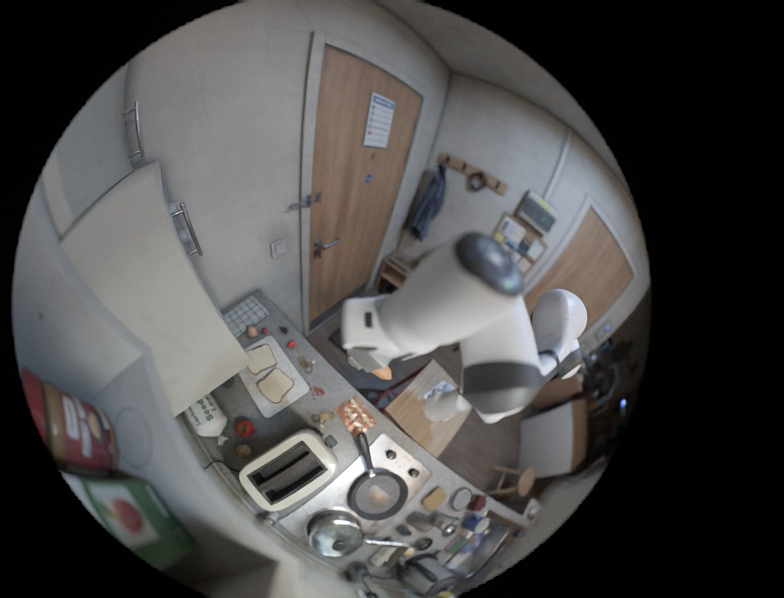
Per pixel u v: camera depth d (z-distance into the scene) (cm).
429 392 79.1
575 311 13.8
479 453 110.3
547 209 64.3
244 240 68.5
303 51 21.3
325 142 60.0
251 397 60.6
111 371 9.6
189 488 6.9
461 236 12.1
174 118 20.6
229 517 6.2
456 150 98.1
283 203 69.8
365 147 74.6
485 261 10.5
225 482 38.1
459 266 11.3
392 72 39.8
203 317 19.2
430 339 16.2
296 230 85.6
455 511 32.8
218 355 25.3
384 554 21.6
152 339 14.6
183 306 16.2
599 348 51.4
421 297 14.8
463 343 18.2
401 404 76.1
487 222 115.2
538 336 19.5
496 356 13.4
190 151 31.7
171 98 14.8
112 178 9.8
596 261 40.8
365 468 48.2
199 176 39.4
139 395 10.2
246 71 20.8
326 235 104.4
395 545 22.7
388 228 152.8
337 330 185.9
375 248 164.3
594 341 53.0
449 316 12.9
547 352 14.0
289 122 44.5
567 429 52.2
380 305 23.5
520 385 10.5
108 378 9.4
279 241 81.6
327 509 37.5
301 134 51.1
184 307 16.3
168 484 6.3
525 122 37.8
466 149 91.5
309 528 31.7
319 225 94.7
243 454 44.4
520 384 10.5
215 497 7.3
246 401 59.3
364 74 38.5
